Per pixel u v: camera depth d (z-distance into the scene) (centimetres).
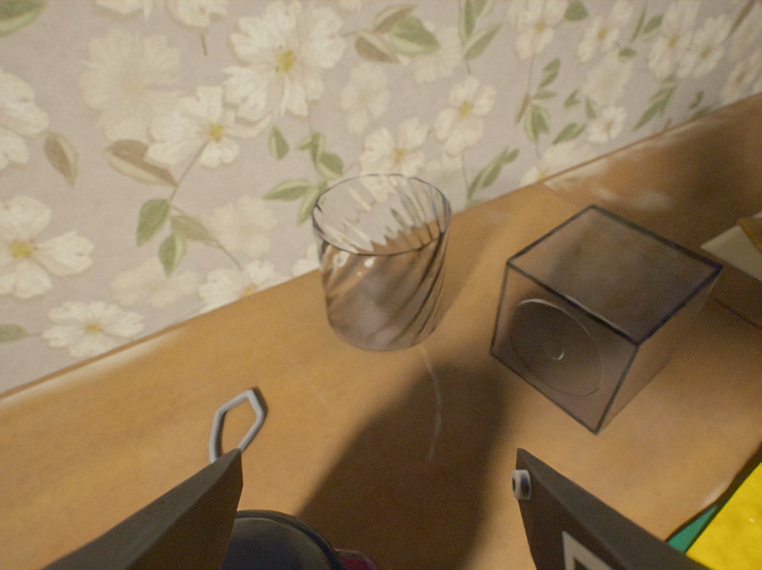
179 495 9.6
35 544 24.2
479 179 47.4
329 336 33.1
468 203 48.6
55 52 25.4
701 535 23.1
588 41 44.3
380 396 29.7
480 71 40.0
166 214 33.3
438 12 35.1
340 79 34.1
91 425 28.8
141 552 7.8
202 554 9.7
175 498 9.5
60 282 32.3
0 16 23.6
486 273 37.2
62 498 25.8
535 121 46.8
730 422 27.9
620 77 49.5
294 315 34.6
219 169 33.4
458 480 25.9
